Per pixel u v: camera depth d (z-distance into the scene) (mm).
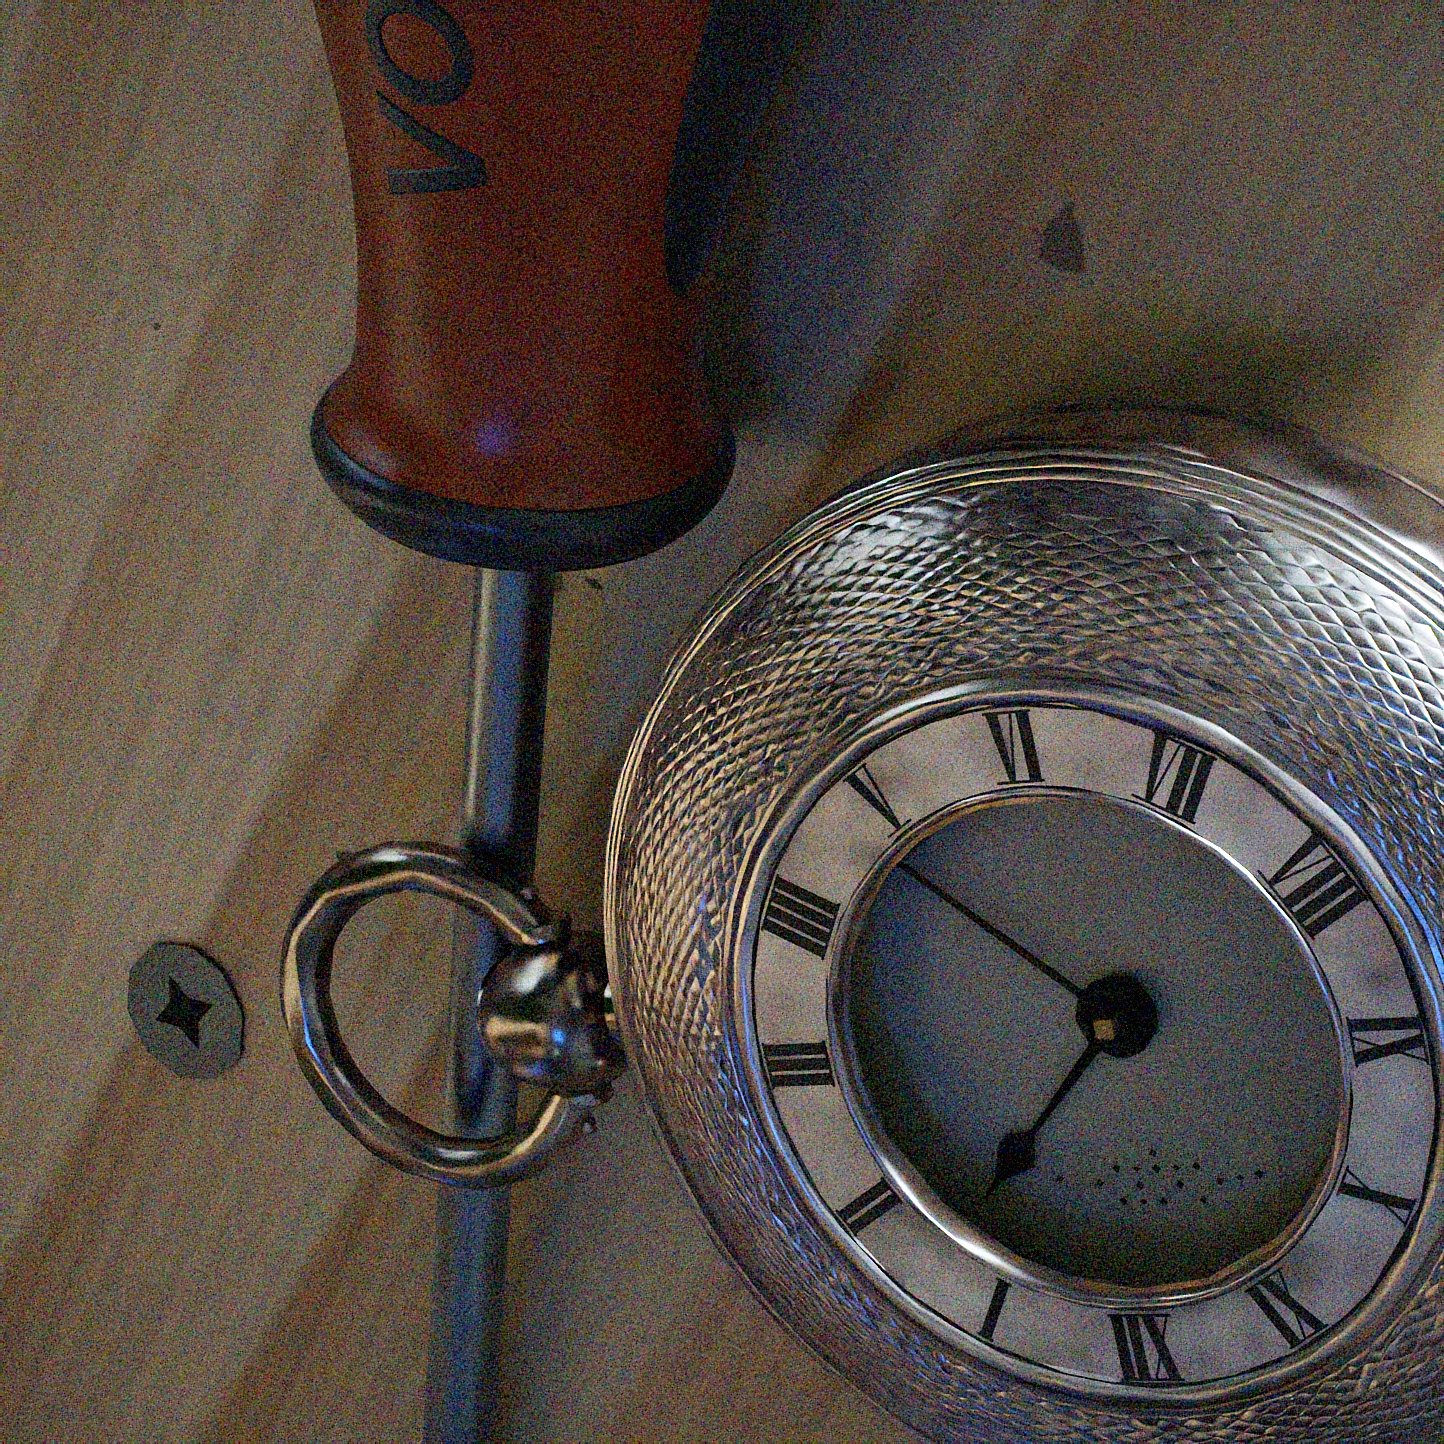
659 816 168
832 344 175
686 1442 198
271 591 195
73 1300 217
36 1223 217
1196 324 166
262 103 187
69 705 204
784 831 164
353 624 193
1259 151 162
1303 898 154
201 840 202
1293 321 164
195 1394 214
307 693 196
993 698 157
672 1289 195
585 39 154
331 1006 188
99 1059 211
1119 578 154
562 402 165
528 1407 202
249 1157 207
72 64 192
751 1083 168
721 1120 170
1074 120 166
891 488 160
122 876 206
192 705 200
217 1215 210
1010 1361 167
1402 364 162
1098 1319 164
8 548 203
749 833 165
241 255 190
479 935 184
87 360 197
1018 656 156
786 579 163
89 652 203
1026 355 170
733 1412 196
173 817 203
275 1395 211
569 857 191
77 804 206
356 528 192
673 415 168
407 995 198
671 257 164
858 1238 169
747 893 165
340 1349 208
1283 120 161
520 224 160
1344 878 153
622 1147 194
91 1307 216
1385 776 151
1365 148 160
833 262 174
